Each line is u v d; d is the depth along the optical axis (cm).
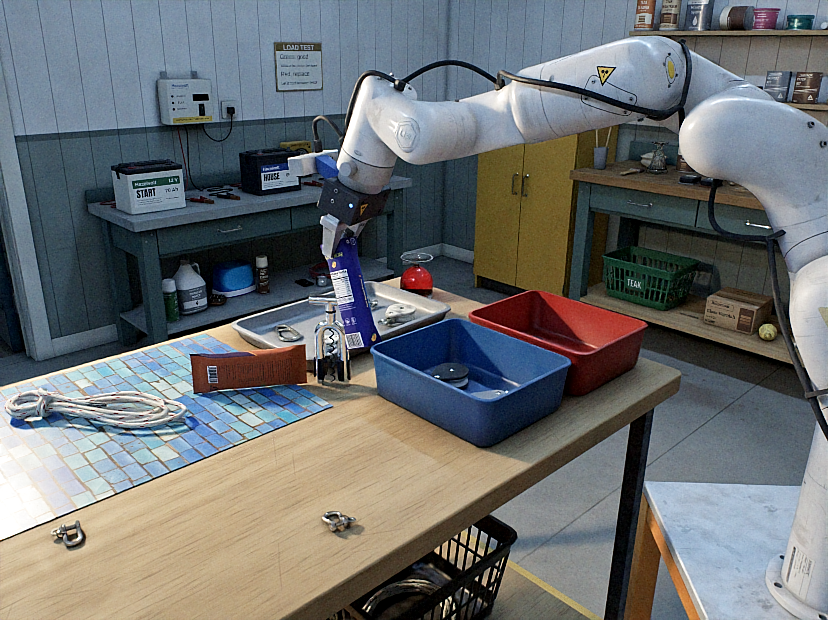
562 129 78.1
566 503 237.7
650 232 395.2
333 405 120.5
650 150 381.3
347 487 98.2
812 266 65.9
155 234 312.0
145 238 309.3
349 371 126.0
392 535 88.7
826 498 73.9
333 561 84.1
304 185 383.4
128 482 98.4
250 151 356.3
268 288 378.2
